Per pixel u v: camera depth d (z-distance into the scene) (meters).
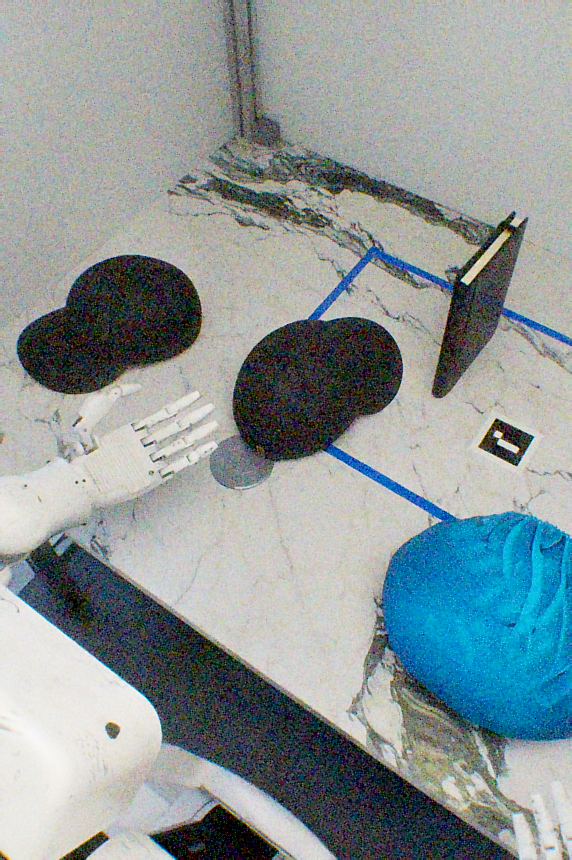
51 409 1.086
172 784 1.176
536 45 1.008
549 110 1.064
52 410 1.085
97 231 1.249
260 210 1.311
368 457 1.026
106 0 1.031
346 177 1.354
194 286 1.130
